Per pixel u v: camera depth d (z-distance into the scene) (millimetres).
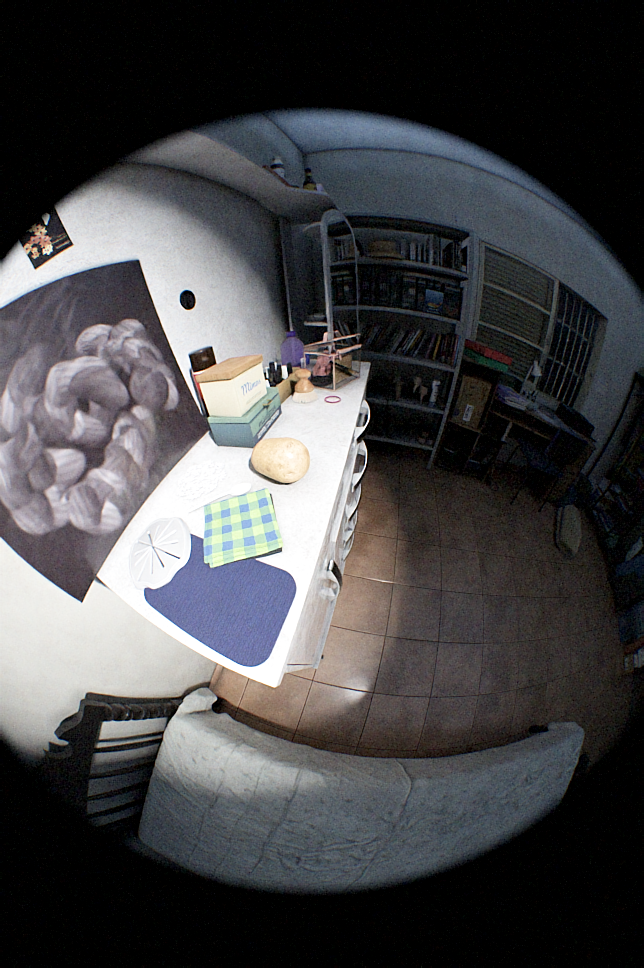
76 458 218
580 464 1002
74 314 126
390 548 1384
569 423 947
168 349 346
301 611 236
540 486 1452
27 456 131
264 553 279
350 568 1318
